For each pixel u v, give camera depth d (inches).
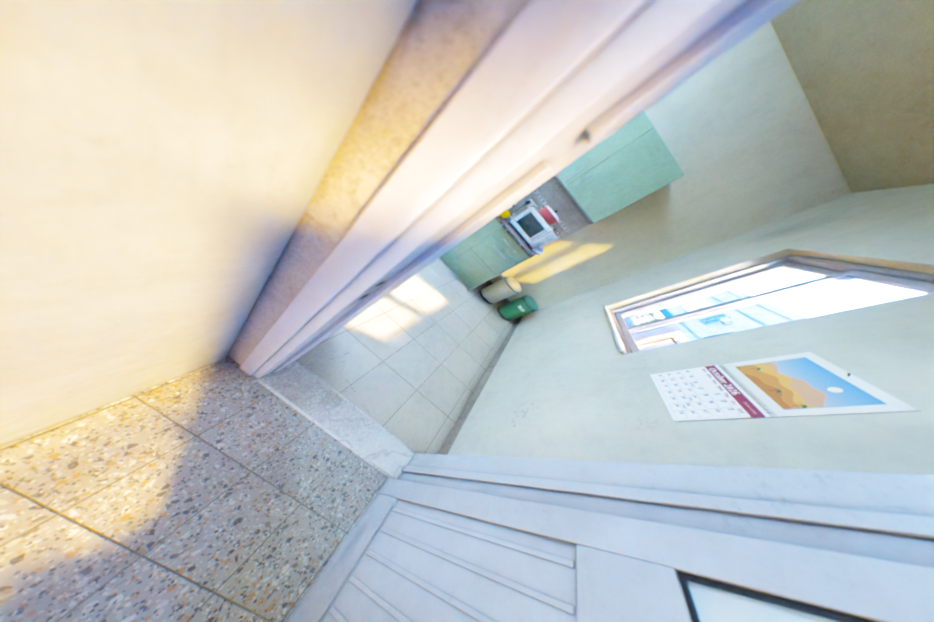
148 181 7.56
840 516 15.06
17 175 5.89
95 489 23.75
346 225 13.28
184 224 9.76
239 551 27.55
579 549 19.32
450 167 9.17
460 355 75.51
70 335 12.50
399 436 47.81
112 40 4.79
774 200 70.17
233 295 17.91
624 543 18.26
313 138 9.17
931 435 19.45
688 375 36.77
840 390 25.23
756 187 69.98
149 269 11.06
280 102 7.41
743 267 60.42
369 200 11.83
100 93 5.35
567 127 7.76
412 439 49.35
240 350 32.68
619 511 21.54
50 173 6.17
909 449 19.37
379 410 47.90
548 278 109.09
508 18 6.79
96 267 9.49
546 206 83.22
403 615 21.66
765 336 36.39
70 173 6.38
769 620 12.86
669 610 14.44
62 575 20.70
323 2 5.85
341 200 12.44
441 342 72.59
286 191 10.97
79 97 5.25
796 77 57.41
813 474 17.55
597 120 8.42
